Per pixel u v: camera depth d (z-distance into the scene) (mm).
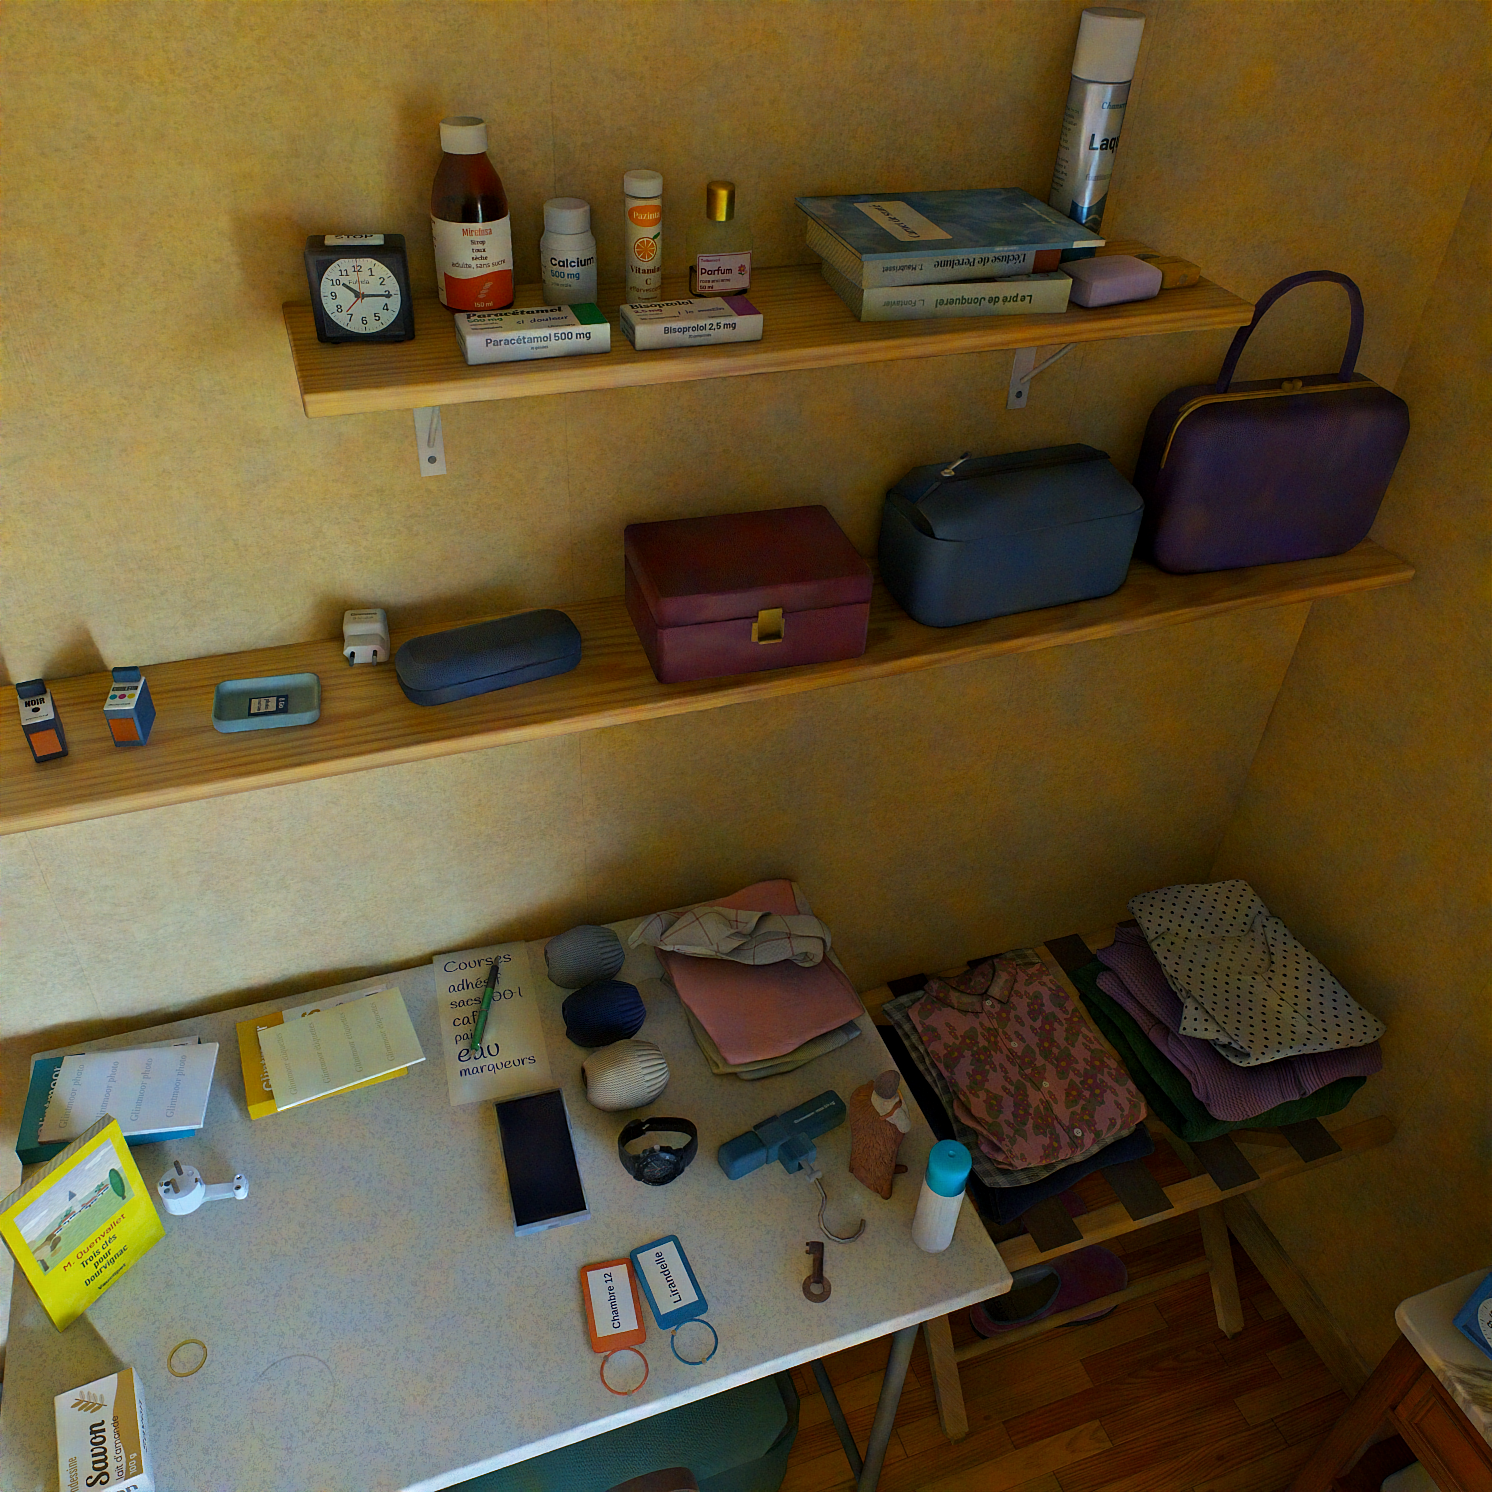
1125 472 1392
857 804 1567
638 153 1014
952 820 1648
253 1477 1021
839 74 1031
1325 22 1151
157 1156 1241
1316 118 1208
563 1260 1177
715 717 1402
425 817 1346
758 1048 1318
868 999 1724
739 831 1524
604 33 954
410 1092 1312
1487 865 1451
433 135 956
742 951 1403
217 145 911
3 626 1068
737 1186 1245
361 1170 1239
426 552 1161
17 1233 1018
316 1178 1230
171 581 1094
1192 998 1559
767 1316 1144
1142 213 1205
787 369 968
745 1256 1188
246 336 996
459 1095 1310
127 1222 1126
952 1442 1751
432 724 1082
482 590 1205
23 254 911
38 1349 1091
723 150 1036
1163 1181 2094
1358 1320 1798
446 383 884
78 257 924
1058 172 1084
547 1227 1197
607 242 1048
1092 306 1048
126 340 968
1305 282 1208
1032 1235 1460
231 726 1054
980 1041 1559
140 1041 1346
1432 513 1436
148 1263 1156
